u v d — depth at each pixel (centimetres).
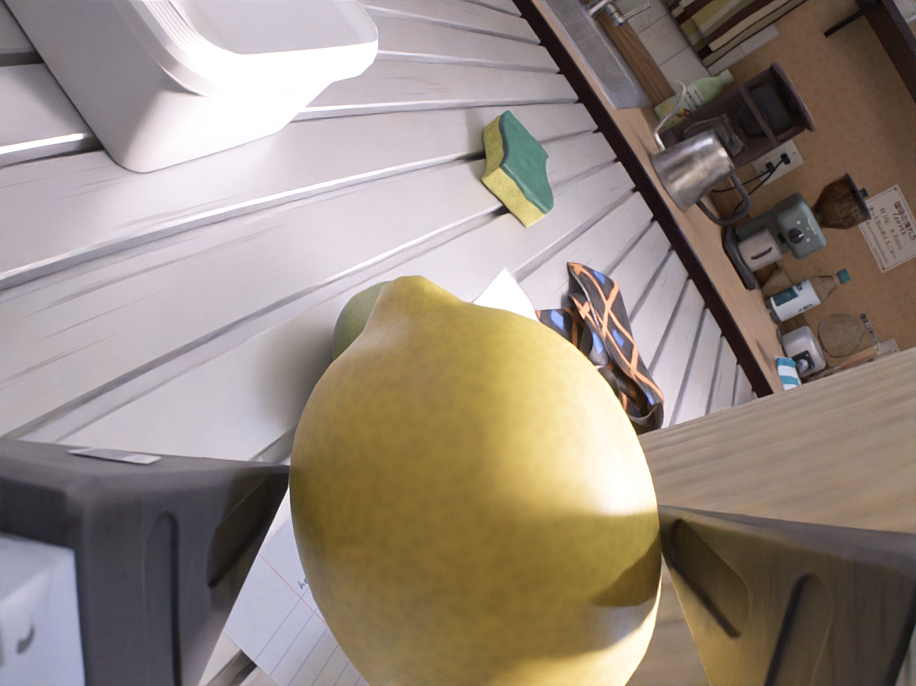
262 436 24.9
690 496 22.5
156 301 23.7
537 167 55.0
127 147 23.8
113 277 22.6
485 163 53.1
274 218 30.8
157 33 19.3
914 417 18.5
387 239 37.4
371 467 6.9
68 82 23.2
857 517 17.5
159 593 5.0
